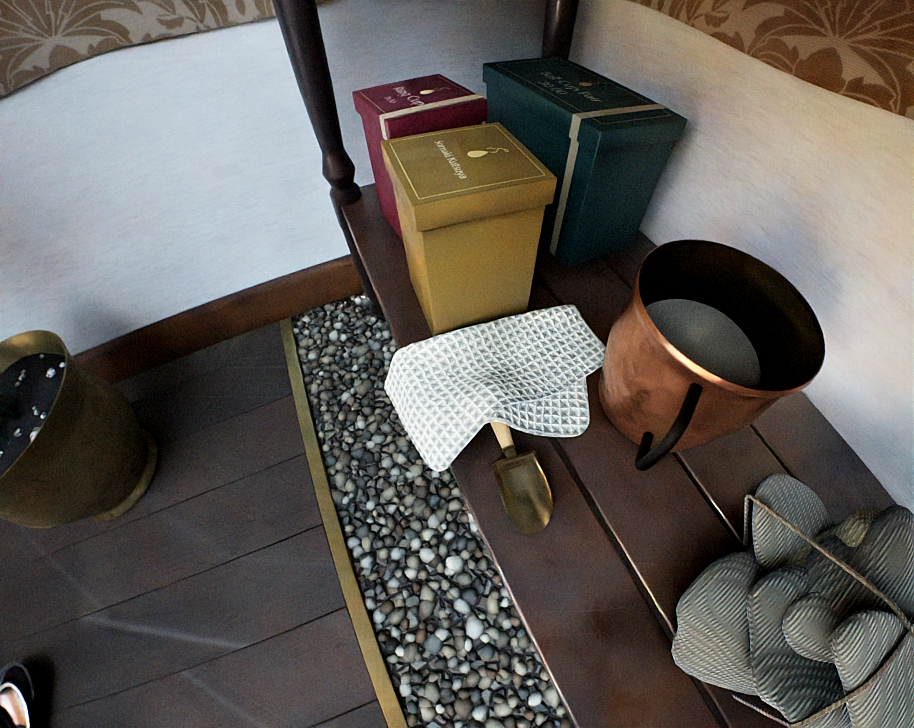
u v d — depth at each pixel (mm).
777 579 200
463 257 295
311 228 627
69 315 507
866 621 155
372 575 489
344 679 413
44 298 464
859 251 289
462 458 313
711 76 350
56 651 384
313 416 631
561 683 223
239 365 676
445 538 525
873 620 155
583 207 375
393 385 373
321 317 750
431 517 539
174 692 382
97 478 414
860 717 134
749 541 274
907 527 183
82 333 543
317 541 509
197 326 650
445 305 334
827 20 229
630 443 323
